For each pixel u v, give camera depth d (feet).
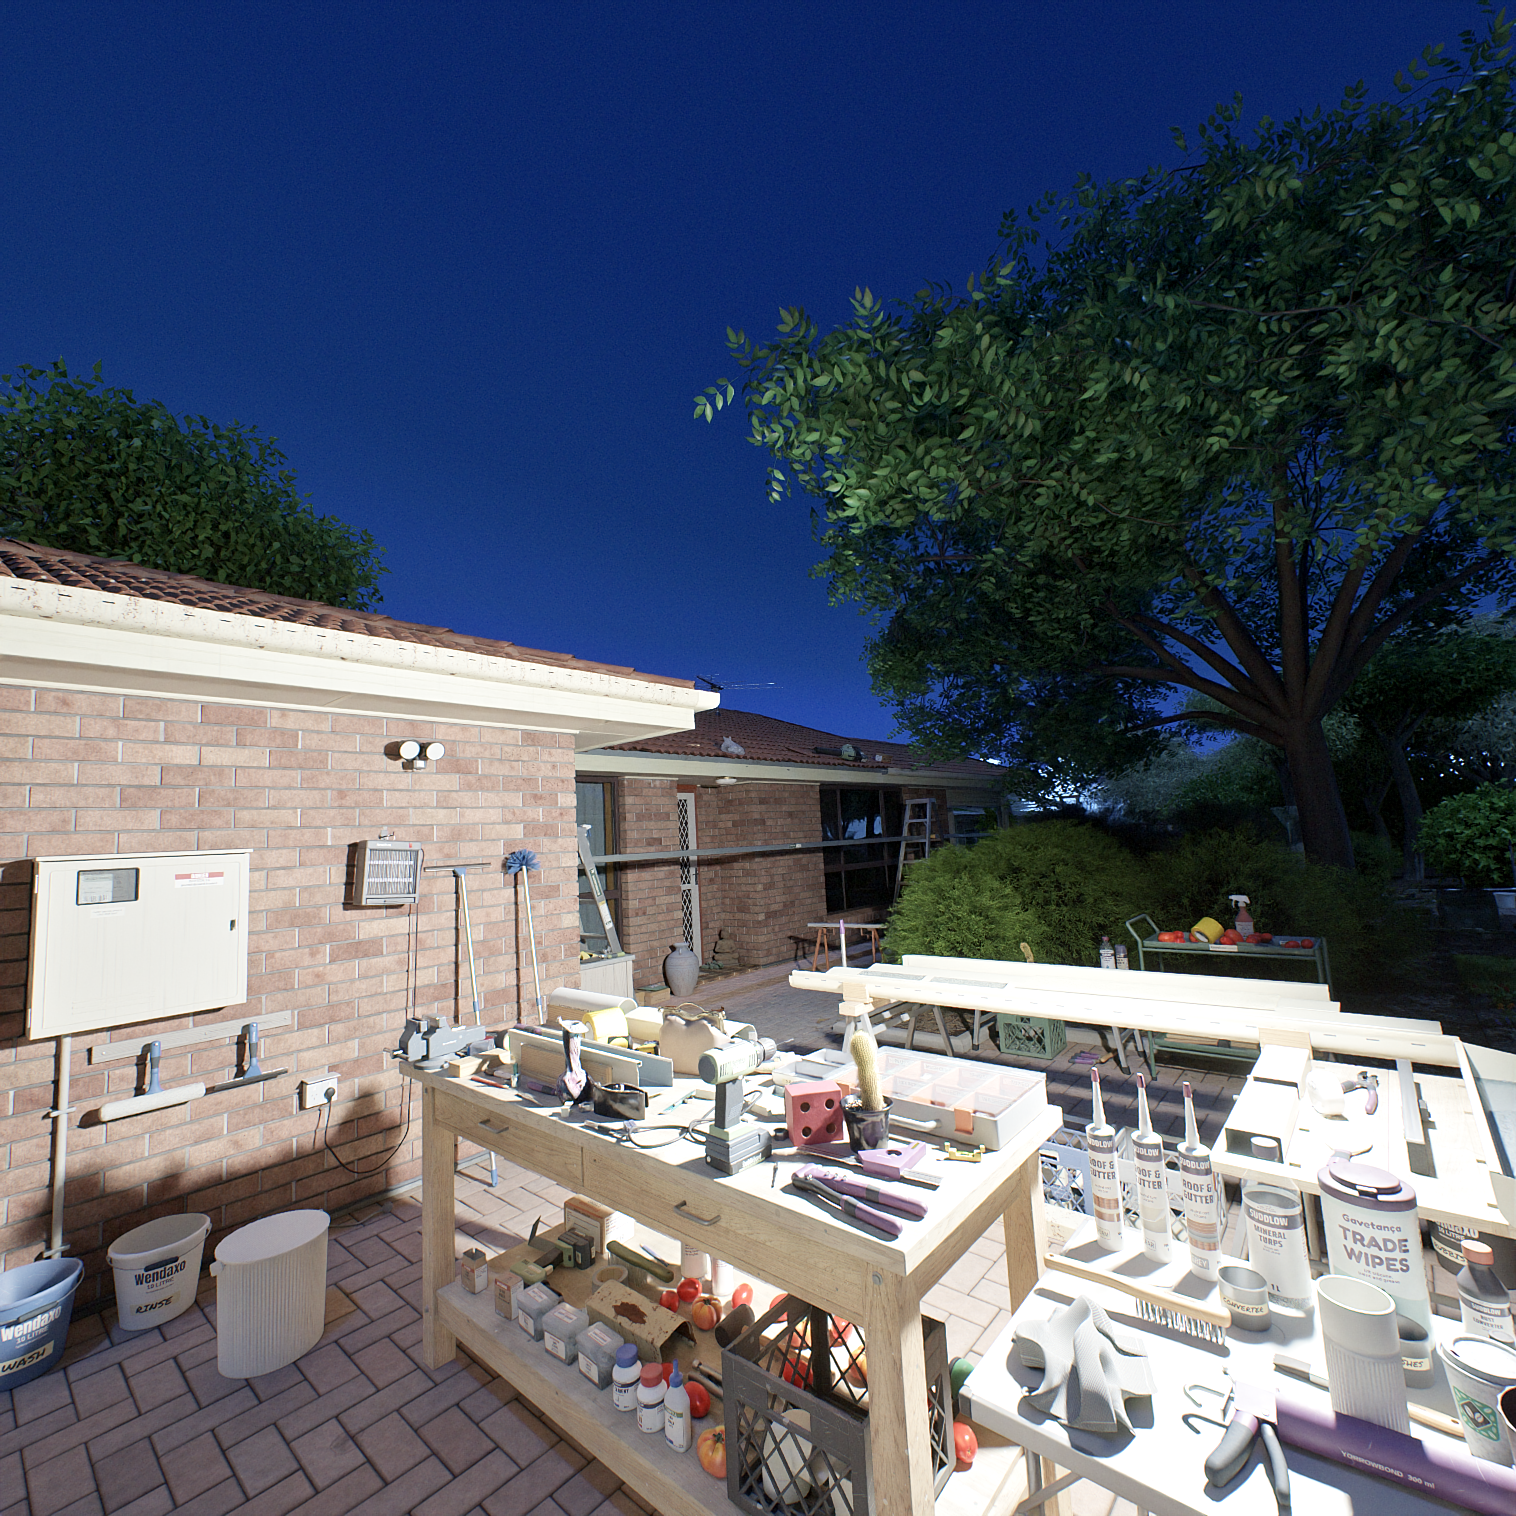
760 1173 4.502
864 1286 3.902
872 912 33.691
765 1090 5.820
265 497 42.965
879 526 23.205
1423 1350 3.316
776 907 28.776
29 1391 7.017
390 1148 10.765
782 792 29.863
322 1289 7.620
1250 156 14.937
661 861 24.545
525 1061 6.718
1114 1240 4.491
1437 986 18.948
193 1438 6.343
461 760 12.246
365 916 10.836
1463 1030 15.211
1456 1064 6.616
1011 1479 4.775
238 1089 9.455
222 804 9.667
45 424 36.588
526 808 13.098
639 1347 6.003
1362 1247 3.611
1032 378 14.268
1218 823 27.555
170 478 38.921
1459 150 13.987
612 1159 5.391
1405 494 12.434
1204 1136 11.191
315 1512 5.549
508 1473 5.799
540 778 13.367
